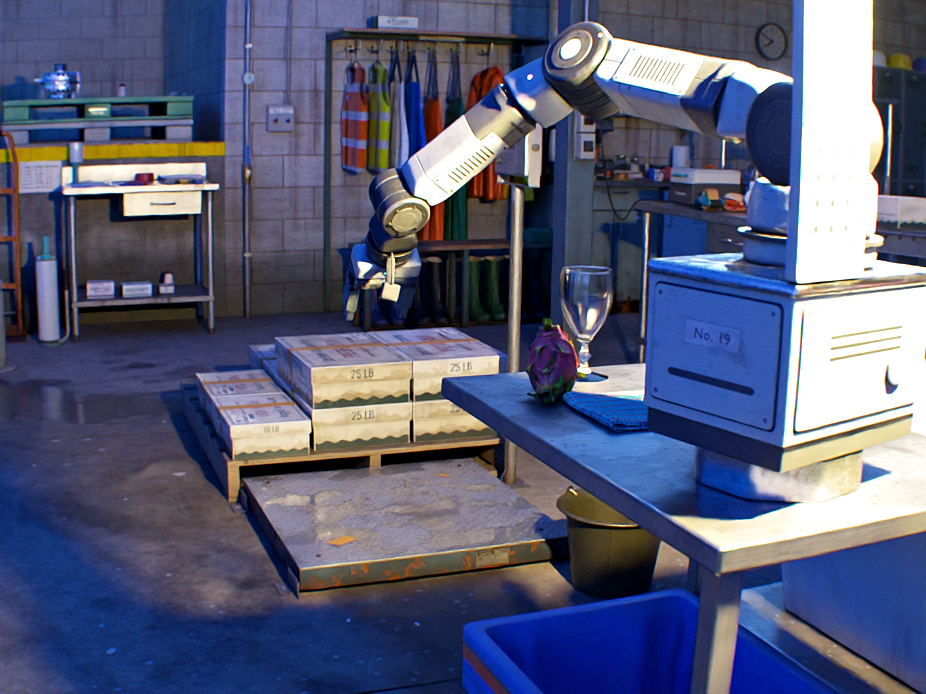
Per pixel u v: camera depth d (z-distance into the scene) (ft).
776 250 3.798
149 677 8.050
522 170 11.897
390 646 8.788
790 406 3.498
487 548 10.253
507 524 10.822
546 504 12.248
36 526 11.030
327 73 23.054
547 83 4.748
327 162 23.415
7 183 21.193
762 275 3.567
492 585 10.046
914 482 3.968
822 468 3.740
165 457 13.596
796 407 3.509
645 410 4.875
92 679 7.935
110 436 14.407
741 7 26.400
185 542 10.847
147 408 15.880
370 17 23.246
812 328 3.483
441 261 22.867
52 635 8.607
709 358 3.736
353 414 12.539
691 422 3.864
